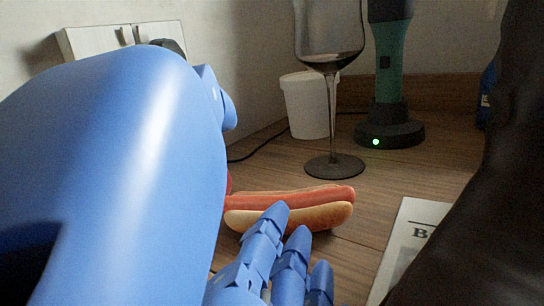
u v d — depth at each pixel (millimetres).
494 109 211
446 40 544
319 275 148
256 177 408
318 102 489
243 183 396
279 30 628
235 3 522
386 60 418
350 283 224
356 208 311
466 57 535
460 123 500
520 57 185
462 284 137
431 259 158
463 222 163
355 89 661
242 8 536
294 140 525
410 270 164
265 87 617
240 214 274
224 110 68
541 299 127
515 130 172
